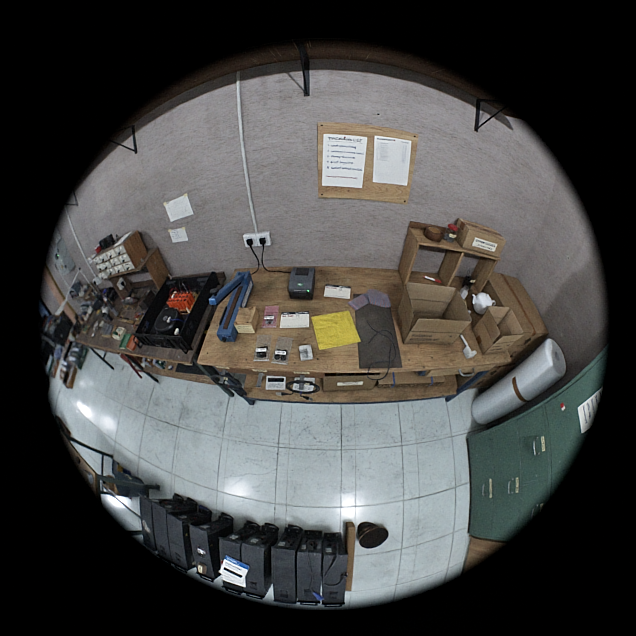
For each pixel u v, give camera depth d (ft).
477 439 4.061
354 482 4.227
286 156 2.805
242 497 3.828
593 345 1.403
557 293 2.733
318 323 3.736
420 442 4.781
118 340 3.688
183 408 5.244
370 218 3.793
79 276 4.142
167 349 3.617
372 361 3.275
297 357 3.327
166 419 4.930
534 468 1.696
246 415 5.316
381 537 2.918
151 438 4.413
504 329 3.295
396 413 5.368
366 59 1.014
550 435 1.649
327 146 2.640
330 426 5.203
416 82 1.332
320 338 3.542
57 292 4.882
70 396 4.140
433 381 4.960
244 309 3.606
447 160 2.545
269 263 4.738
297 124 2.309
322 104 1.993
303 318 3.802
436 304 3.667
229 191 3.259
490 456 3.303
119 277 4.269
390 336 3.566
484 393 4.809
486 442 3.650
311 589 1.348
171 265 4.587
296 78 1.511
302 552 2.045
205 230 3.906
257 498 3.862
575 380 1.376
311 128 2.382
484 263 3.992
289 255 4.568
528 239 3.357
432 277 4.617
